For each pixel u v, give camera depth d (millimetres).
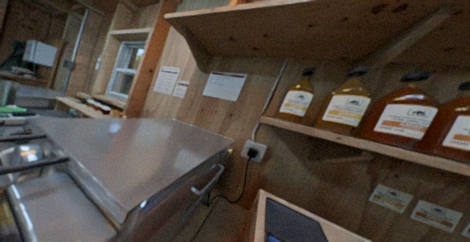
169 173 139
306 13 214
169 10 697
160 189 113
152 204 107
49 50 1142
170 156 178
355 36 237
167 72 718
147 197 101
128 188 106
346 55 299
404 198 262
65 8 1134
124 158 147
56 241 79
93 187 105
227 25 293
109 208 94
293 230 164
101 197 99
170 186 127
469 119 167
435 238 243
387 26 202
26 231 81
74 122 217
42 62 1135
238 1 488
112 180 110
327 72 334
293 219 183
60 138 157
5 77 1238
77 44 1021
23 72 1079
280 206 204
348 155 199
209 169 231
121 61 940
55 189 113
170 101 692
